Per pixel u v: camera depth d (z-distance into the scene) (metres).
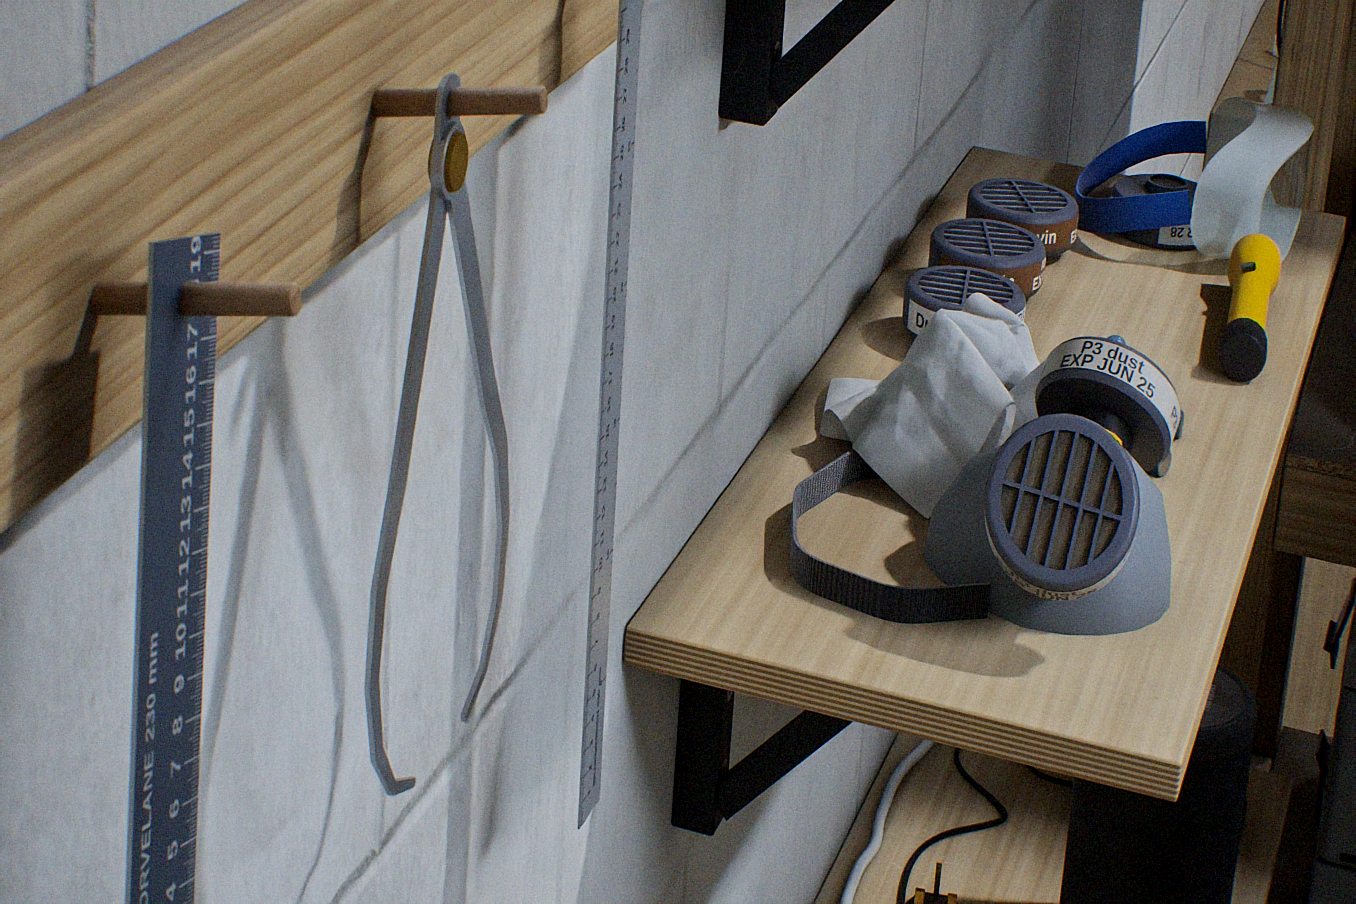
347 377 0.987
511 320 1.147
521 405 1.175
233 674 0.932
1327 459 2.159
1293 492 2.170
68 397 0.750
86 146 0.738
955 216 1.944
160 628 0.752
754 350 1.546
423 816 1.136
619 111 1.090
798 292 1.625
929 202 1.963
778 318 1.588
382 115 0.920
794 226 1.591
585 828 1.368
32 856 0.813
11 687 0.785
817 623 1.396
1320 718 3.926
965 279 1.745
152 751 0.754
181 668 0.767
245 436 0.912
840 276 1.725
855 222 1.743
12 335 0.716
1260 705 2.798
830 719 1.482
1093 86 2.650
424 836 1.141
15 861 0.804
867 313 1.770
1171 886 1.835
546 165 1.159
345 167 0.906
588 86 1.196
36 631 0.795
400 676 1.085
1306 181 2.095
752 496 1.519
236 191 0.830
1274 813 2.101
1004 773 2.120
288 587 0.965
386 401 1.027
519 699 1.235
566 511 1.259
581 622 1.308
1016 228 1.829
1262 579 2.197
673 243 1.358
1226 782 1.822
